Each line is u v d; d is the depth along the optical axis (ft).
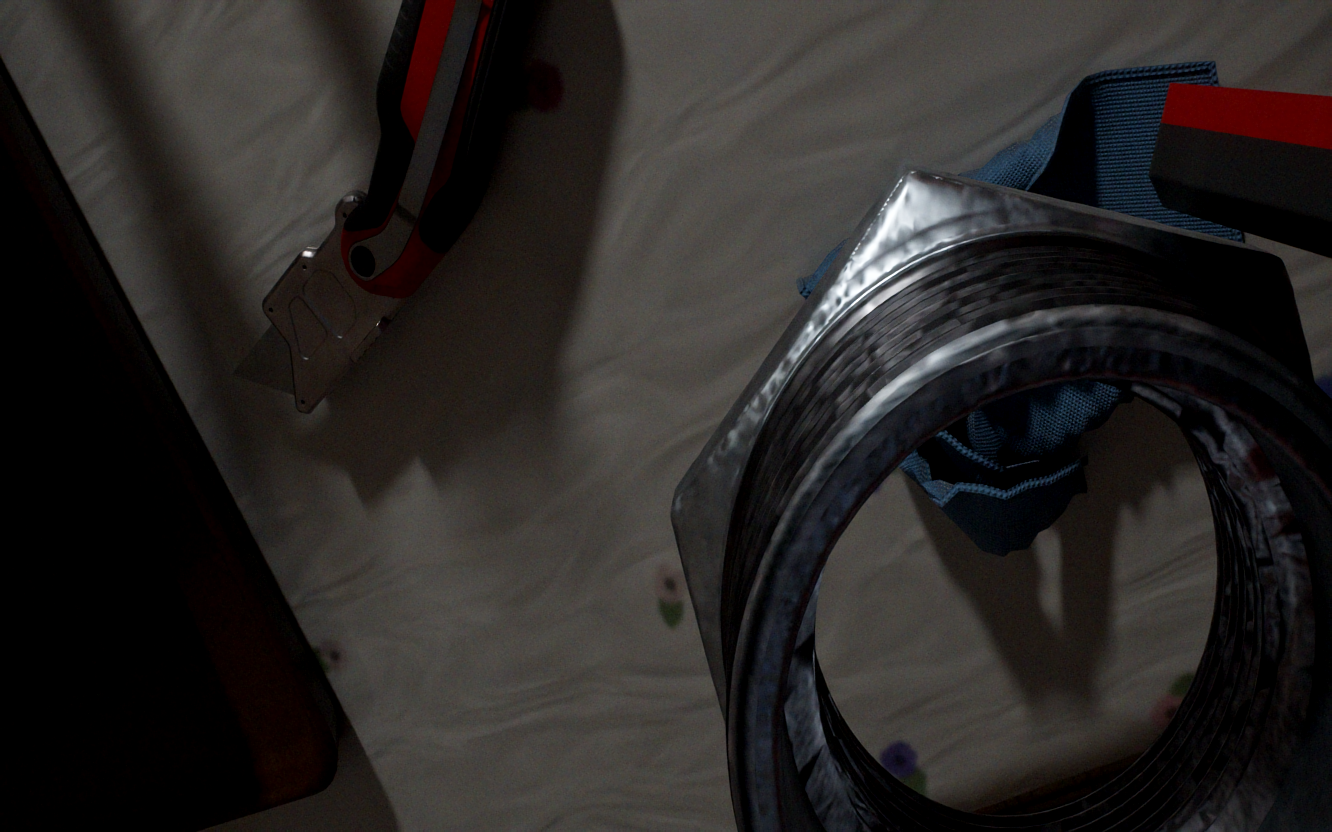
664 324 1.169
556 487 1.270
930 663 1.247
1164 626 1.169
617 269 1.158
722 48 1.054
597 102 1.099
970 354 0.311
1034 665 1.219
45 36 1.205
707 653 0.424
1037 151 0.988
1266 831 0.377
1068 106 0.968
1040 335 0.308
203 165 1.220
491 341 1.221
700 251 1.131
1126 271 0.350
